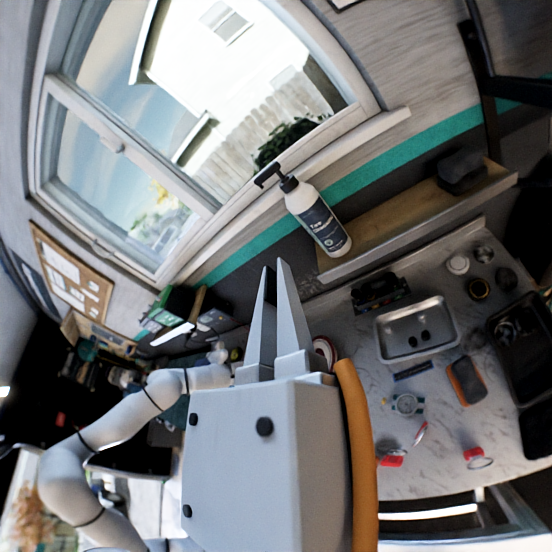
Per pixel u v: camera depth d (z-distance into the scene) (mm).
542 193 232
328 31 157
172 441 1780
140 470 1328
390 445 282
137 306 775
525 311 202
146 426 1812
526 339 185
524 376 156
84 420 1178
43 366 1044
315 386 55
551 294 400
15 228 352
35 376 893
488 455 128
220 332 922
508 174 166
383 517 399
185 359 1138
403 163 305
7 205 259
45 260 512
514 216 331
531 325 184
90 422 1229
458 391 245
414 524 315
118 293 698
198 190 445
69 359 1401
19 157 173
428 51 131
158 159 366
